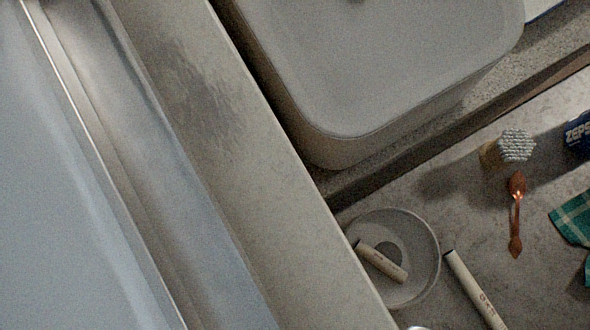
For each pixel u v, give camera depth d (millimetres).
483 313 611
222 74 351
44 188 199
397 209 625
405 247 638
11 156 186
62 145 246
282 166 338
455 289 631
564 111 671
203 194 296
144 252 261
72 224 206
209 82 350
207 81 350
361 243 623
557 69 765
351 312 320
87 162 269
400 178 658
